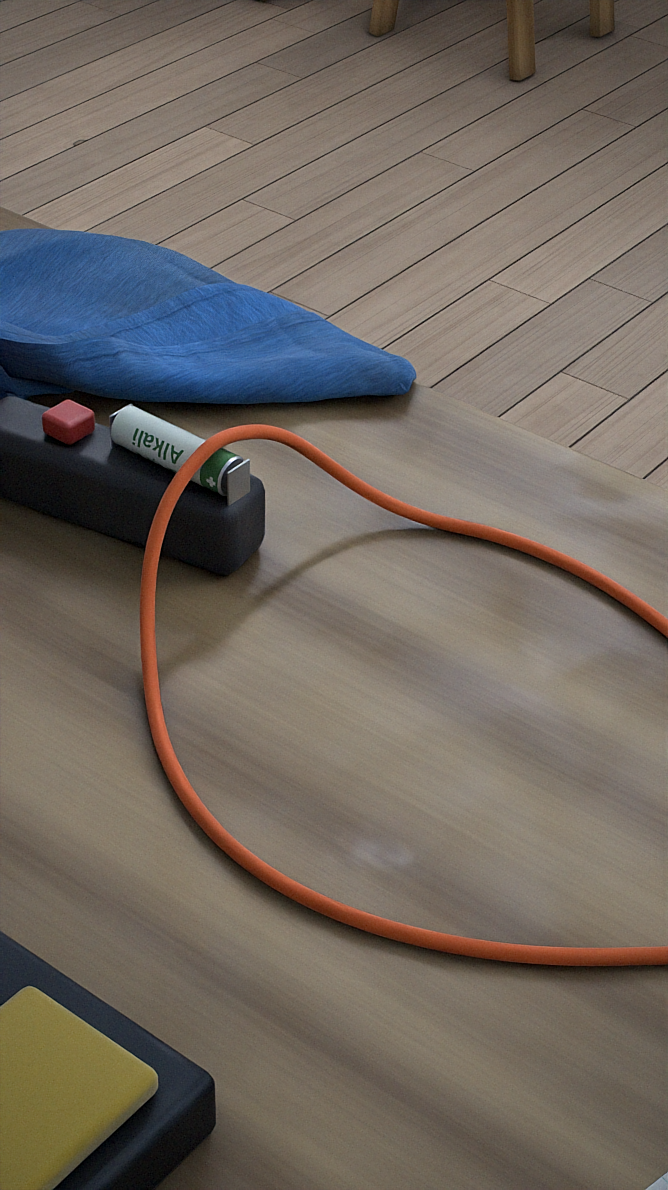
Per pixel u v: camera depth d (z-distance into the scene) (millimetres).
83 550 666
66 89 2861
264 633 633
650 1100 488
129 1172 447
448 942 523
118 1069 456
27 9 3108
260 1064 495
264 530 664
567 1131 480
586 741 595
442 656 626
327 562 664
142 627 613
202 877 546
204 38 3026
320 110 2820
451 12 3135
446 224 2544
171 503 623
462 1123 482
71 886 542
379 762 585
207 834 557
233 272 2428
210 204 2575
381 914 537
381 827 563
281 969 520
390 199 2598
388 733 596
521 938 531
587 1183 468
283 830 562
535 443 725
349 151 2713
